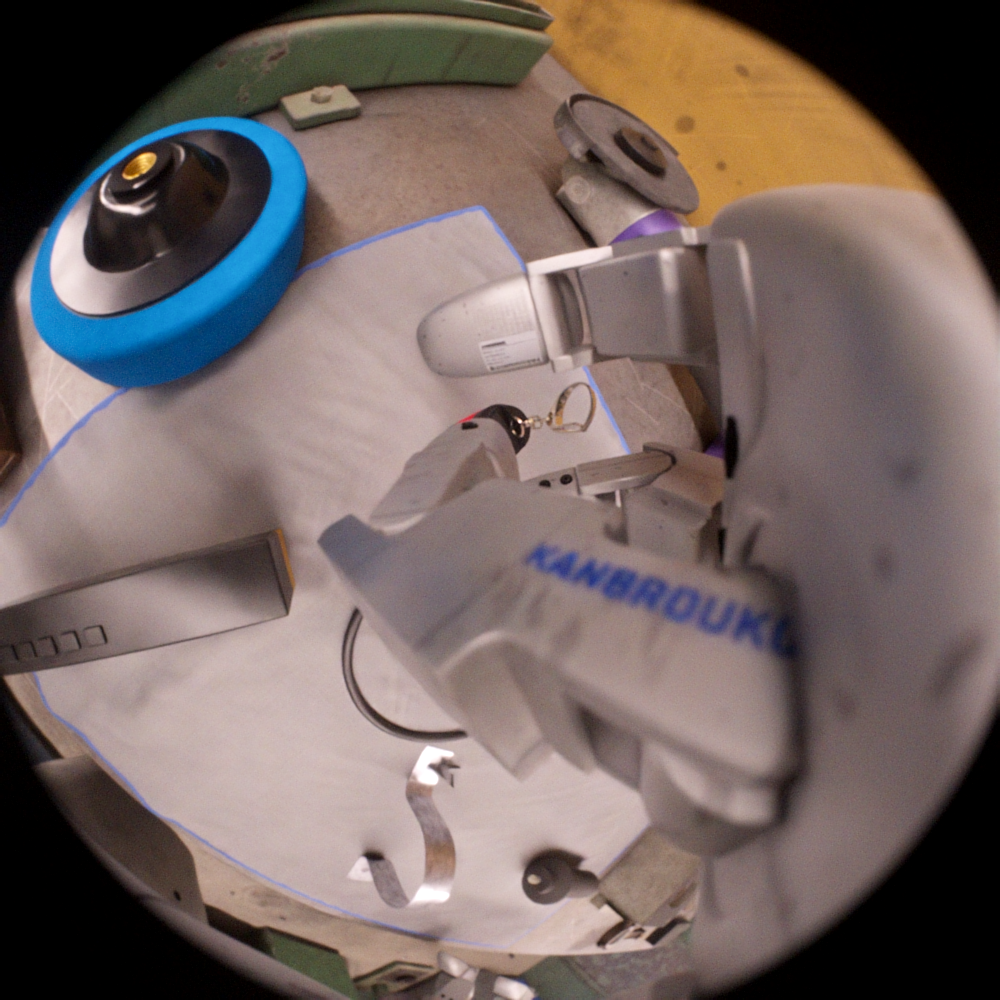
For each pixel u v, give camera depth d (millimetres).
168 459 128
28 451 84
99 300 73
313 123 140
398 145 173
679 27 133
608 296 64
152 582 90
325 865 153
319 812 157
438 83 181
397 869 176
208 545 140
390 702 181
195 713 129
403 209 180
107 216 56
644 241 56
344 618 171
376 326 176
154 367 105
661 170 175
